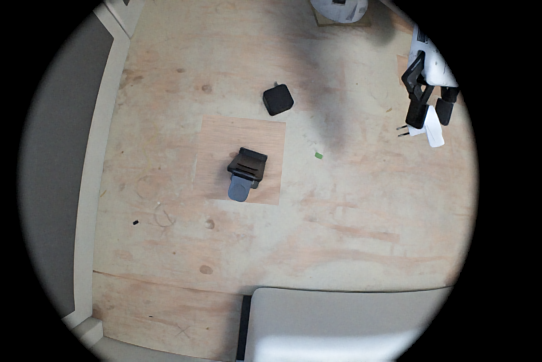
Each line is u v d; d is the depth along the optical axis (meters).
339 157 0.557
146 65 0.580
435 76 0.225
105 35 0.464
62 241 0.417
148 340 0.516
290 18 0.593
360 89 0.573
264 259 0.536
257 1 0.598
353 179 0.552
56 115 0.371
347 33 0.589
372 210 0.546
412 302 0.436
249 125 0.564
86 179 0.493
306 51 0.583
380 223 0.543
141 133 0.562
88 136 0.478
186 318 0.523
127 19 0.540
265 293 0.472
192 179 0.552
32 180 0.329
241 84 0.574
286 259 0.536
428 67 0.221
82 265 0.490
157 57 0.582
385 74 0.578
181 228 0.542
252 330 0.370
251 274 0.533
